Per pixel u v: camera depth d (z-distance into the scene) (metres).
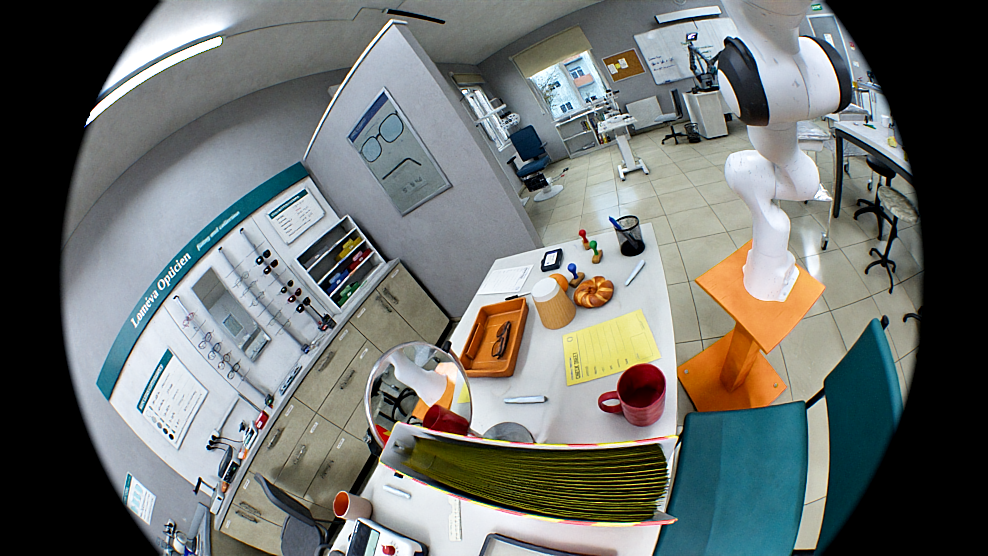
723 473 0.269
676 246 1.522
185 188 0.731
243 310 1.119
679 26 2.097
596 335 0.543
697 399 0.758
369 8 1.127
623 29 2.749
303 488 0.875
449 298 2.130
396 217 1.687
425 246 1.783
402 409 0.282
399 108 1.077
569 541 0.225
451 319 2.355
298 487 0.852
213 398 0.778
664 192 2.121
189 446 0.460
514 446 0.158
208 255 0.926
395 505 0.399
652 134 3.808
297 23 0.765
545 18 2.950
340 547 0.300
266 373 1.177
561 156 5.396
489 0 1.852
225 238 1.046
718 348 0.846
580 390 0.459
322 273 1.691
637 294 0.562
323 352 1.304
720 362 0.793
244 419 0.927
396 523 0.354
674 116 2.617
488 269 1.697
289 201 1.478
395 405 0.277
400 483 0.453
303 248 1.578
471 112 3.864
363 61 0.908
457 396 0.364
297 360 1.400
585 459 0.124
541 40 3.541
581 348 0.539
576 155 4.981
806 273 0.305
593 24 2.921
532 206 3.803
